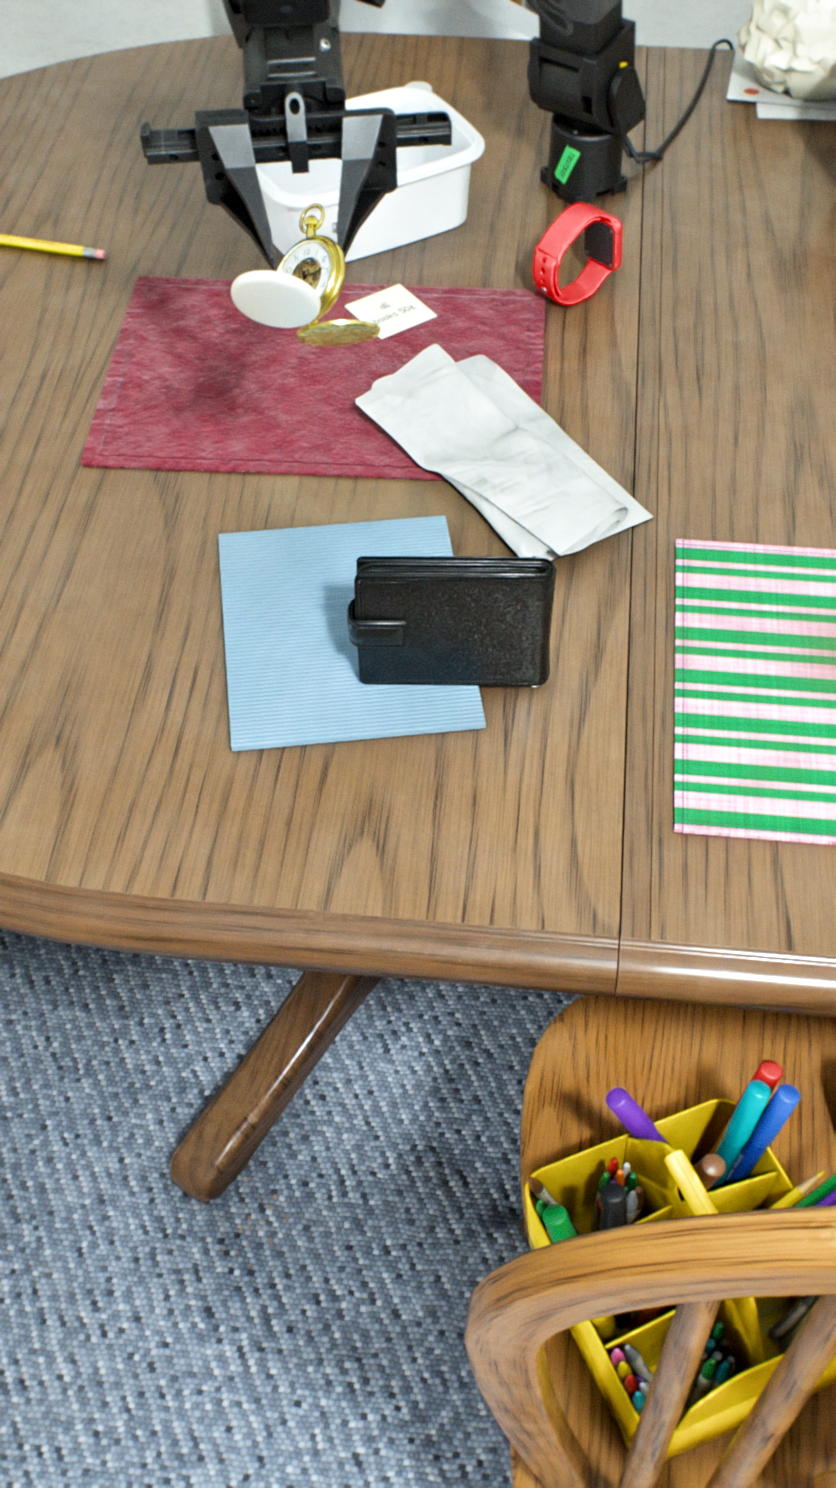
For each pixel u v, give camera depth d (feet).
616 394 3.980
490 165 4.650
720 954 2.962
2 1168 5.368
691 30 6.524
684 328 4.152
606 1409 3.421
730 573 3.562
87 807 3.166
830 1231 1.497
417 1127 5.457
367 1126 5.460
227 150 2.959
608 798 3.175
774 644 3.425
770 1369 3.088
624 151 4.695
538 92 4.278
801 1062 3.947
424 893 3.033
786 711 3.305
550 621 3.227
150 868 3.072
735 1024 4.014
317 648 3.416
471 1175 5.346
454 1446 4.799
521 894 3.030
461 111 4.842
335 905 3.016
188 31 6.744
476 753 3.250
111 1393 4.901
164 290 4.254
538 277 4.121
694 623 3.465
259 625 3.460
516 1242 5.199
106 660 3.416
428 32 5.570
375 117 2.952
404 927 3.001
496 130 4.772
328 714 3.298
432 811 3.156
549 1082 3.904
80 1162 5.381
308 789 3.192
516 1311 1.855
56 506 3.726
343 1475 4.748
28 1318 5.048
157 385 3.998
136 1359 4.966
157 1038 5.678
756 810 3.142
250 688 3.344
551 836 3.116
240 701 3.321
